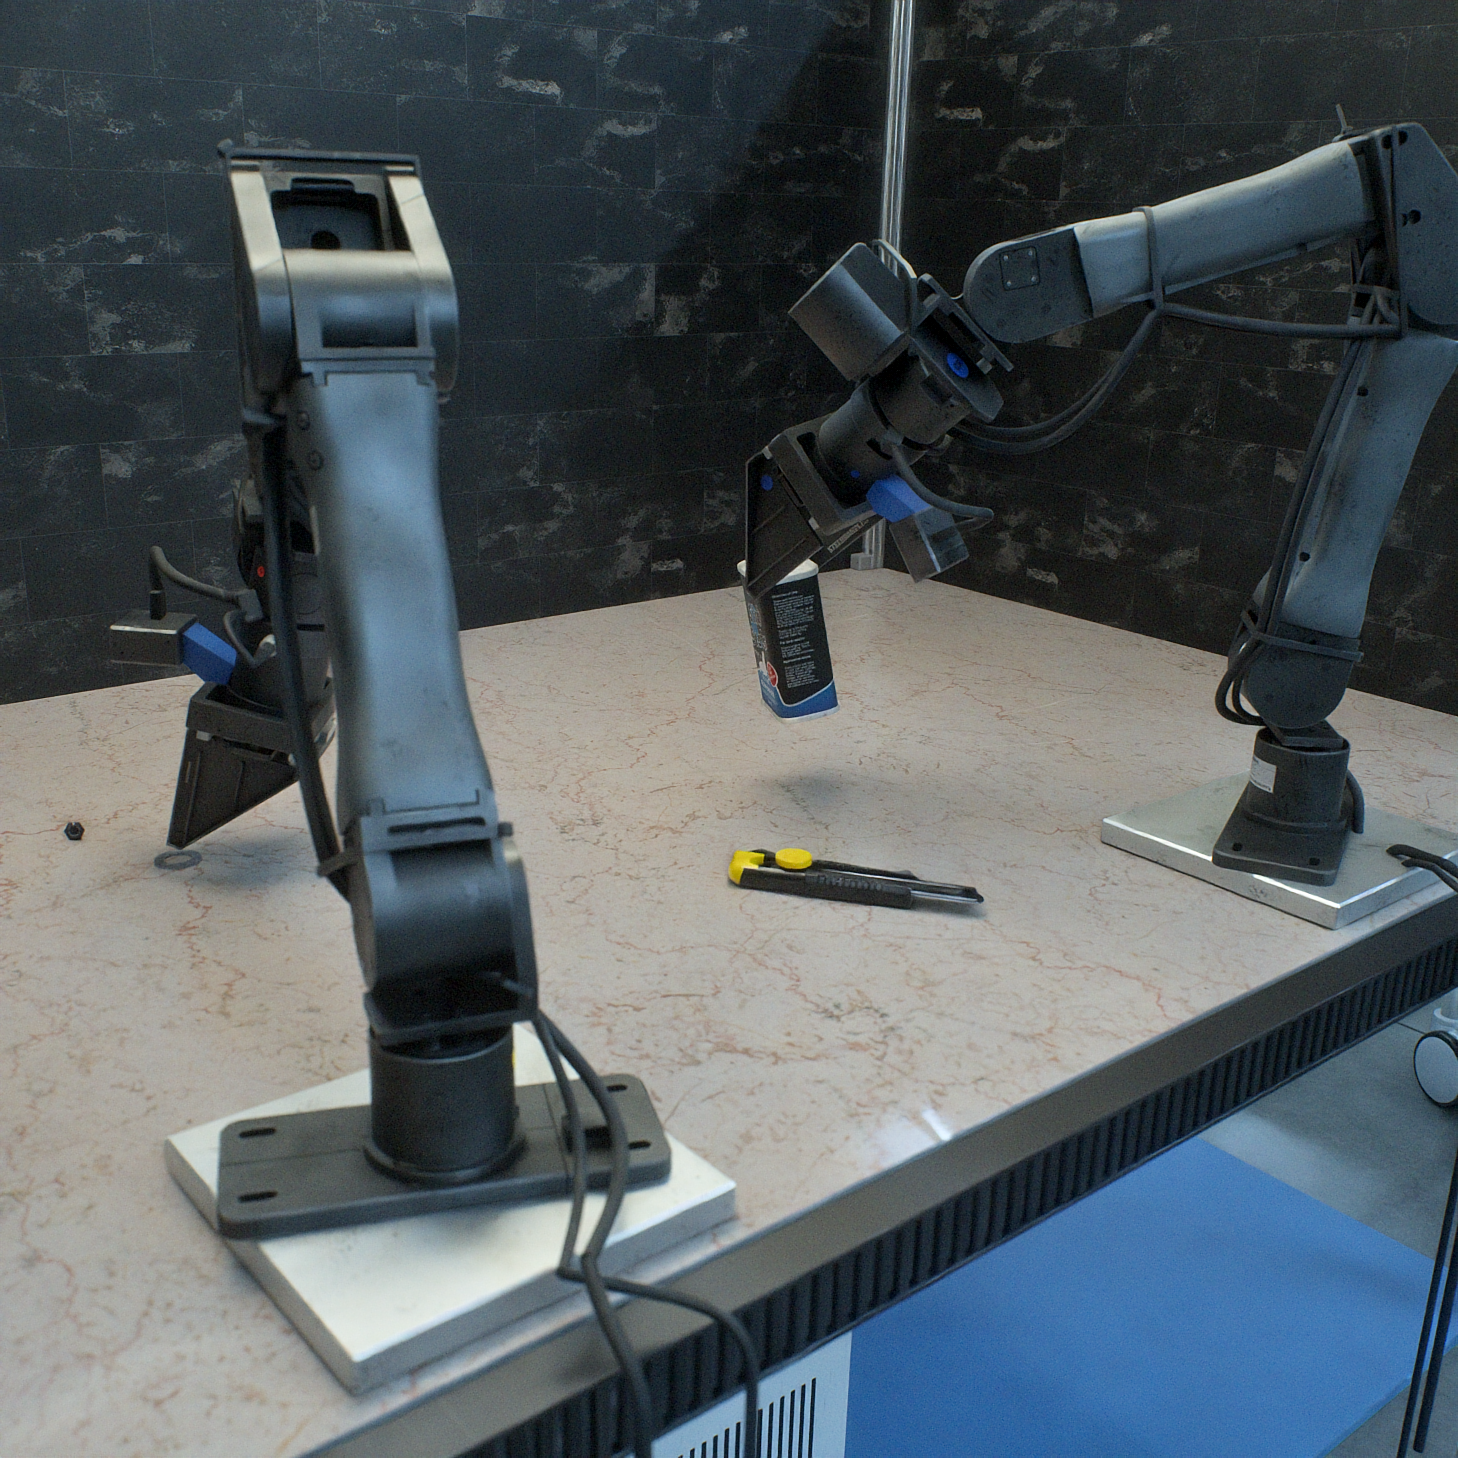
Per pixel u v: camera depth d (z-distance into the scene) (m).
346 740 0.655
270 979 0.881
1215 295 1.526
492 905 0.647
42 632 1.340
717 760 1.250
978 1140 0.752
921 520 1.030
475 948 0.650
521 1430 0.573
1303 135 1.428
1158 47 1.524
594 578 1.694
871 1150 0.736
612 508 1.685
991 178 1.708
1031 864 1.066
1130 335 1.608
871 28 1.739
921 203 1.791
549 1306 0.626
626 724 1.330
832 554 1.144
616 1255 0.642
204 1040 0.815
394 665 0.660
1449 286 0.935
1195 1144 1.702
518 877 0.661
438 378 0.713
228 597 0.944
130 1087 0.771
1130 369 1.616
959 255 1.762
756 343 1.751
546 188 1.535
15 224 1.245
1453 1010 2.218
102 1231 0.664
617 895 1.000
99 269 1.294
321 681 0.988
